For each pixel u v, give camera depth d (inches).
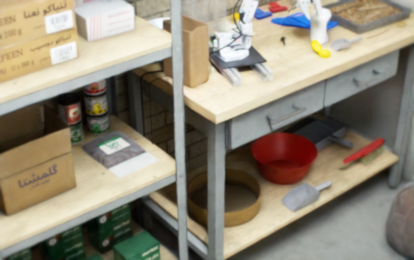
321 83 88.48
